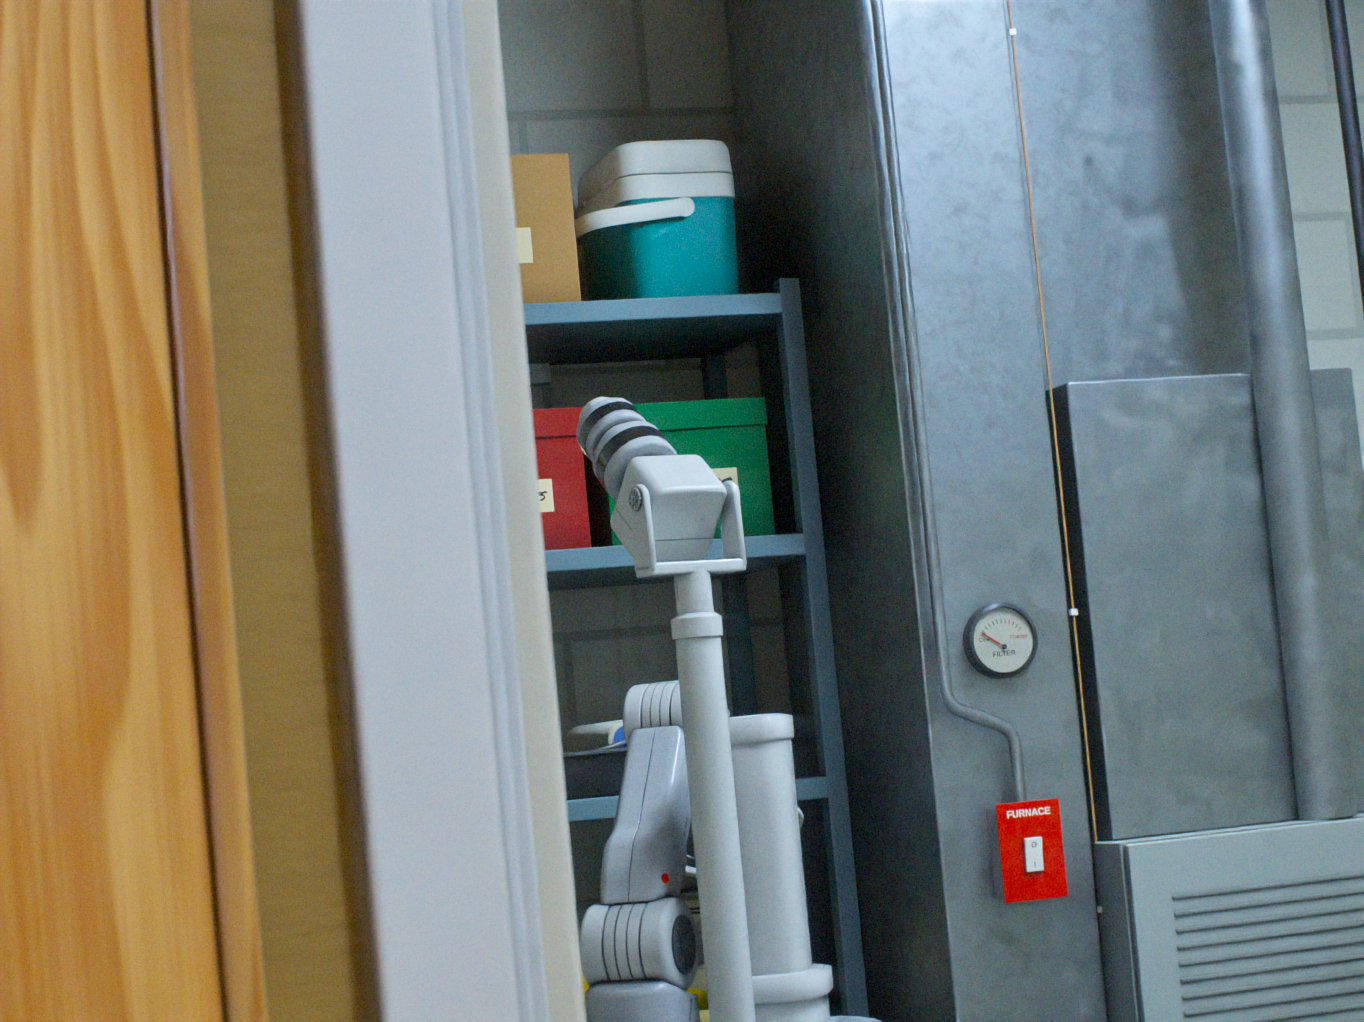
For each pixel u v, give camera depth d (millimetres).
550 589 4310
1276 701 3946
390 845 1011
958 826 3821
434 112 1044
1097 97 4214
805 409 4063
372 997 1017
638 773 3518
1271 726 3940
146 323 858
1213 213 4246
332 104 1033
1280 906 3828
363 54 1039
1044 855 3798
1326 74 4820
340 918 1017
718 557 4006
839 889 4001
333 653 1027
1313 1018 3824
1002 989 3813
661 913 3377
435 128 1043
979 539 3872
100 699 843
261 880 1011
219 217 1032
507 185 1171
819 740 4032
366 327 1028
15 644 838
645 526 3260
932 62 3929
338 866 1019
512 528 1157
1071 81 4206
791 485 4293
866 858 4083
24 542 842
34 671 838
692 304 4035
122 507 851
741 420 4088
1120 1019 3819
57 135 857
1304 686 3899
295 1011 1009
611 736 4031
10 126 853
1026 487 3899
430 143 1042
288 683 1021
